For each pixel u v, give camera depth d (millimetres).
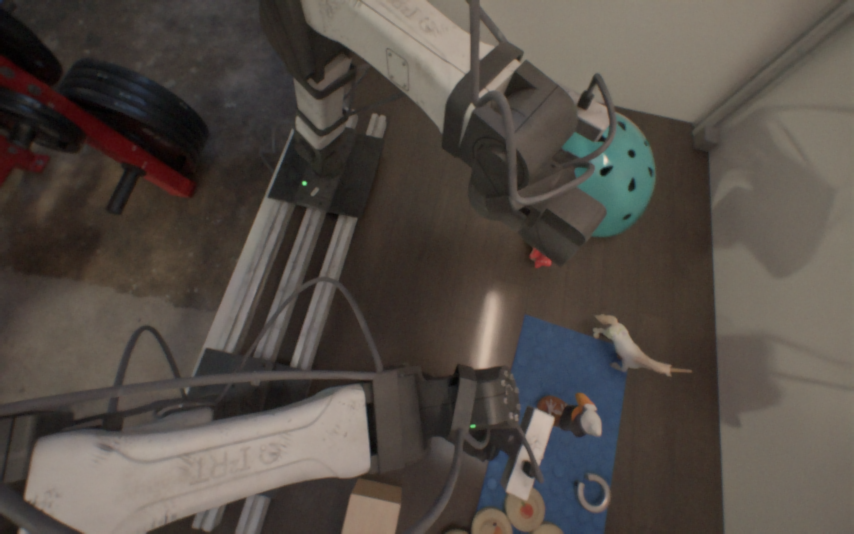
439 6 706
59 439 173
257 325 643
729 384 632
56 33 1794
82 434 180
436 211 732
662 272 718
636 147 617
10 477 156
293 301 648
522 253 714
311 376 238
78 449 173
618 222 668
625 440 617
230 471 207
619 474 600
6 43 941
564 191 259
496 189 277
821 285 520
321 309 628
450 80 243
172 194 1548
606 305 690
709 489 600
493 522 550
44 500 162
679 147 816
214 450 205
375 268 687
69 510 165
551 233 302
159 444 193
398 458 266
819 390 493
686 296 705
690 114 819
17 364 1317
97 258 1455
